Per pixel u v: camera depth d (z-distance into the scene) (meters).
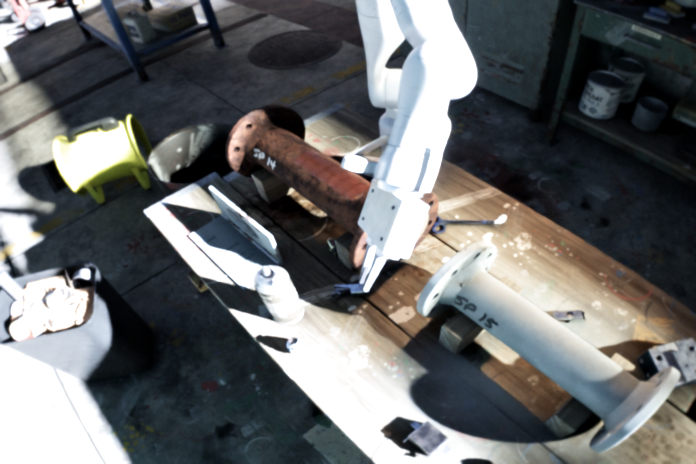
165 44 3.117
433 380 0.817
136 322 1.644
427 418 0.772
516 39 2.069
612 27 1.562
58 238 2.232
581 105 2.065
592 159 2.163
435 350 0.856
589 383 0.640
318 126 1.350
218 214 1.157
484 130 2.387
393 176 0.577
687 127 1.938
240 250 1.062
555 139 2.277
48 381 1.696
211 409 1.569
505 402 0.771
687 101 1.937
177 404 1.592
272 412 1.542
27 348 1.320
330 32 3.346
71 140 2.107
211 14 3.160
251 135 1.071
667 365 0.715
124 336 1.493
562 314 0.842
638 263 1.746
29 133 2.991
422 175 0.575
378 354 0.865
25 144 2.900
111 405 1.608
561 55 2.061
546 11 1.829
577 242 0.976
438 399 0.793
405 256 0.581
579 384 0.650
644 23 1.448
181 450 1.476
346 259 0.971
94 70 3.504
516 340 0.717
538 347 0.693
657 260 1.741
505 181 2.124
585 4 1.579
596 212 1.940
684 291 1.626
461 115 2.491
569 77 1.908
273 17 3.687
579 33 1.711
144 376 1.679
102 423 1.562
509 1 1.939
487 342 0.852
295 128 1.147
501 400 0.774
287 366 0.869
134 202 2.333
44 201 2.448
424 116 0.547
